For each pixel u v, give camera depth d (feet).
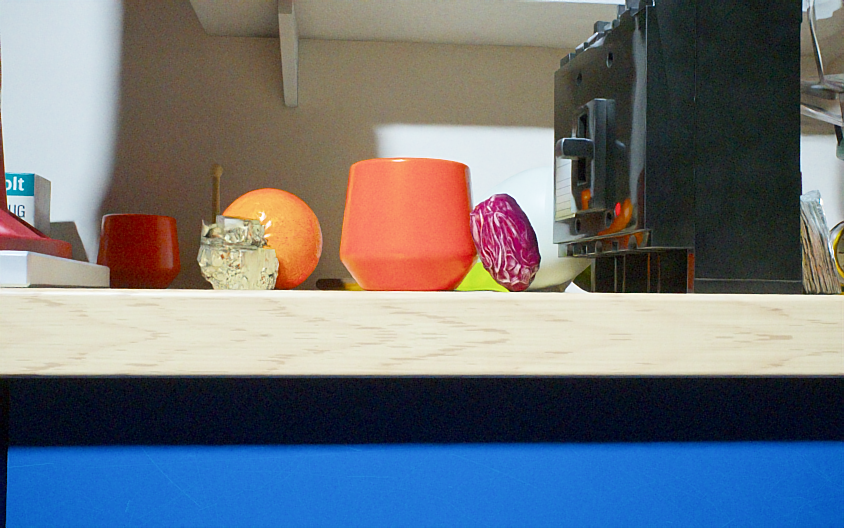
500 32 2.588
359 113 2.683
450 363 1.034
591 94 1.396
